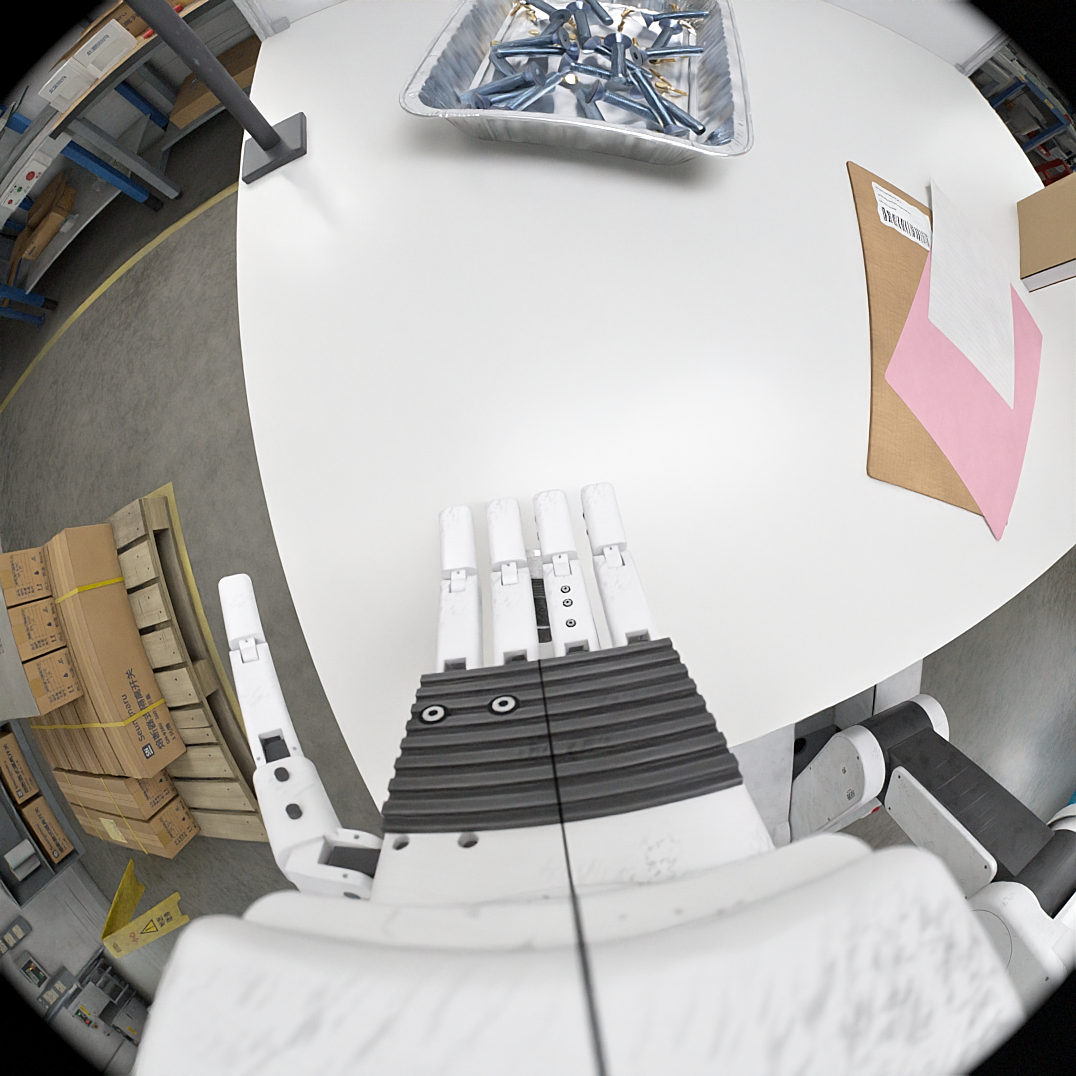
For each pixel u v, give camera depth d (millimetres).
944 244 239
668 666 114
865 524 271
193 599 1110
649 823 73
